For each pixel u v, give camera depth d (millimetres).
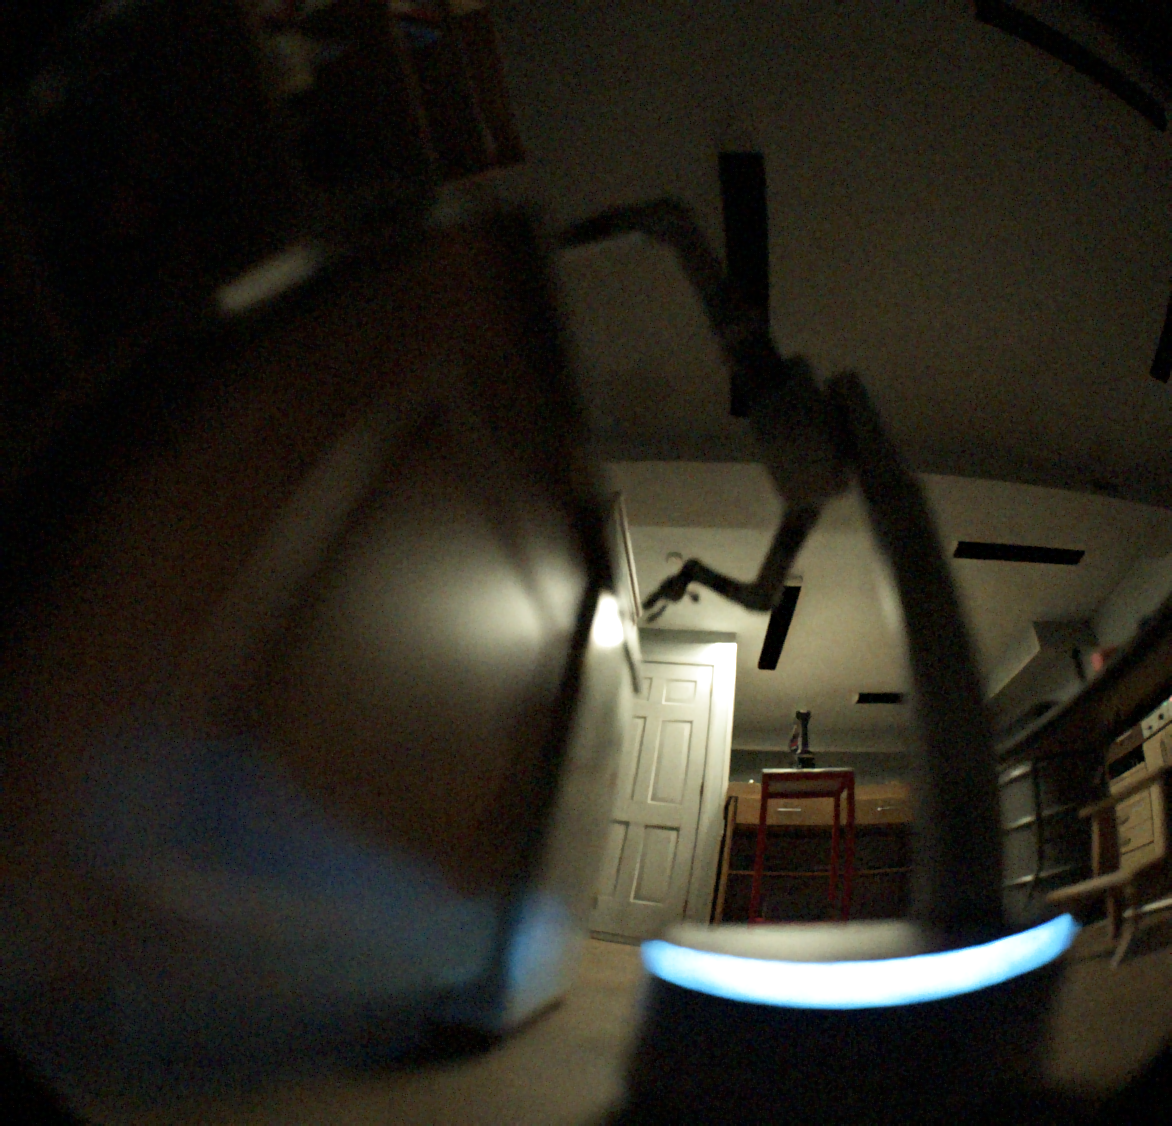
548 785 657
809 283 1537
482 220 394
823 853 2516
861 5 518
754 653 3736
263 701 212
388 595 323
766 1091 171
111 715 120
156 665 147
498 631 508
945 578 526
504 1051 417
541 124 1225
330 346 243
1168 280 600
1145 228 524
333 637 268
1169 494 1342
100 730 113
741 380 935
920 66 642
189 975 113
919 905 326
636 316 1840
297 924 201
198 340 462
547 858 591
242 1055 146
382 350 290
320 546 261
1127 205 521
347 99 538
